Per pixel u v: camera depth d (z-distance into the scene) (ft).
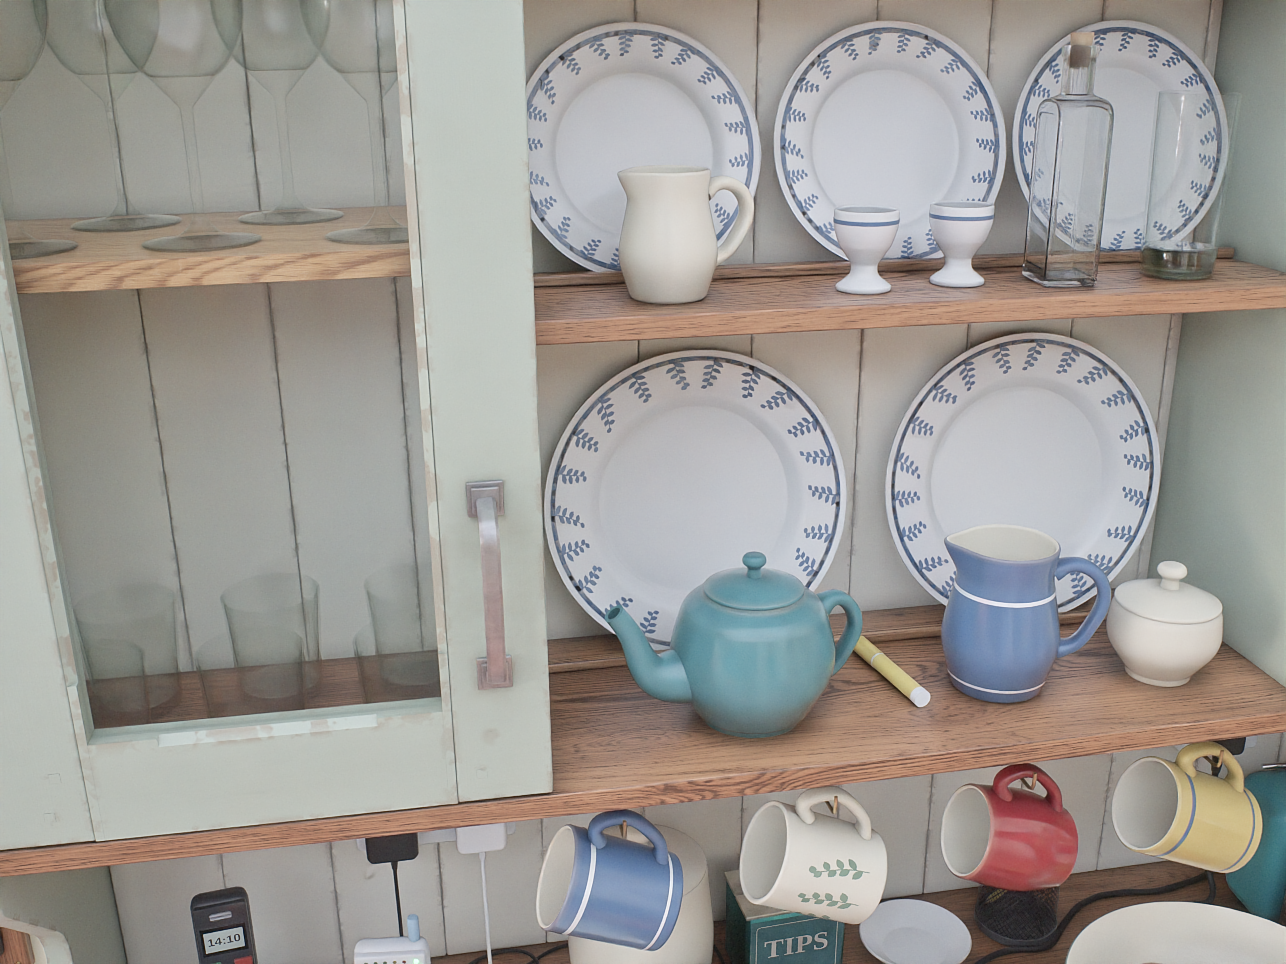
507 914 4.144
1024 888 3.473
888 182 3.461
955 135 3.478
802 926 3.939
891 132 3.448
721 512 3.722
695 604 3.267
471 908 4.111
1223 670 3.600
